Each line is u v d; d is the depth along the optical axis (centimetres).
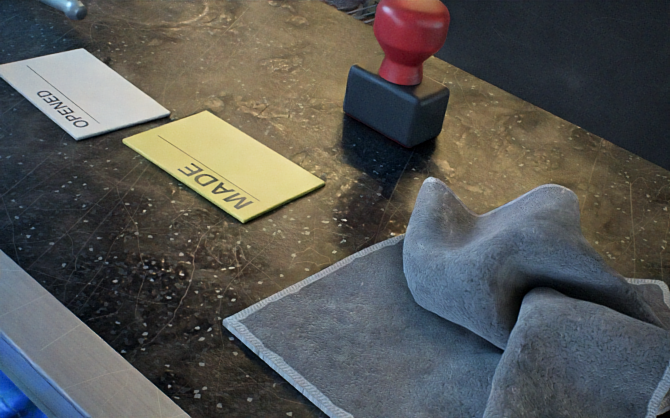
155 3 61.0
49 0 55.9
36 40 54.0
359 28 62.7
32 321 34.3
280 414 32.7
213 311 36.7
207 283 38.1
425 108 48.7
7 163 43.1
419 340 36.5
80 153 44.7
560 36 168.4
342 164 47.5
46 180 42.4
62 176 42.9
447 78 58.1
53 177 42.7
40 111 47.4
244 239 40.9
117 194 42.3
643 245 45.4
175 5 61.2
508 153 51.2
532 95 176.2
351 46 60.0
